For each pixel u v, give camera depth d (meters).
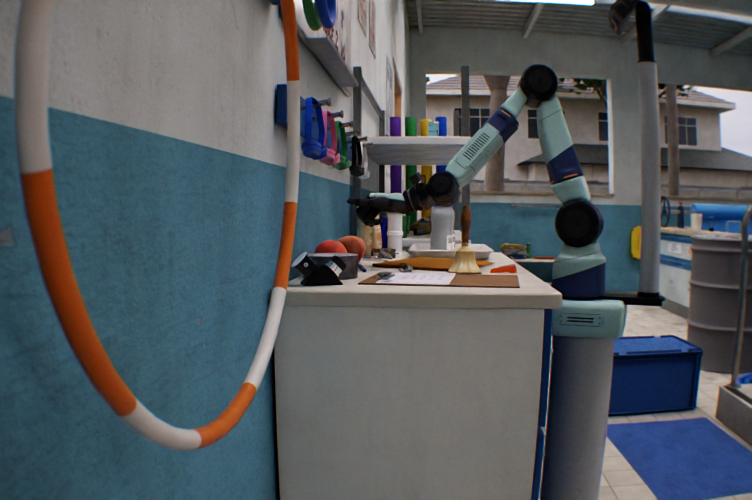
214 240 0.901
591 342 1.513
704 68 7.336
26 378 0.442
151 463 0.668
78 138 0.522
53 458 0.470
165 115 0.714
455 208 3.413
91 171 0.549
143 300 0.667
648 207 1.485
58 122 0.487
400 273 1.470
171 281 0.746
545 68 1.568
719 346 3.579
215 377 0.901
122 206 0.615
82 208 0.535
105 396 0.410
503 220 7.759
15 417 0.422
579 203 1.529
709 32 6.576
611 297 1.526
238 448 1.001
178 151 0.759
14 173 0.428
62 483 0.480
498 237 7.779
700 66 7.341
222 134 0.924
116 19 0.573
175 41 0.728
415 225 2.917
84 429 0.528
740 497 1.873
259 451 1.127
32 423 0.445
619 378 2.924
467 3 6.686
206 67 0.842
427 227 2.846
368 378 1.200
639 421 2.821
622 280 7.646
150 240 0.685
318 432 1.217
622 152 7.543
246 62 1.028
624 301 1.512
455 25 7.558
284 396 1.220
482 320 1.171
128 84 0.614
